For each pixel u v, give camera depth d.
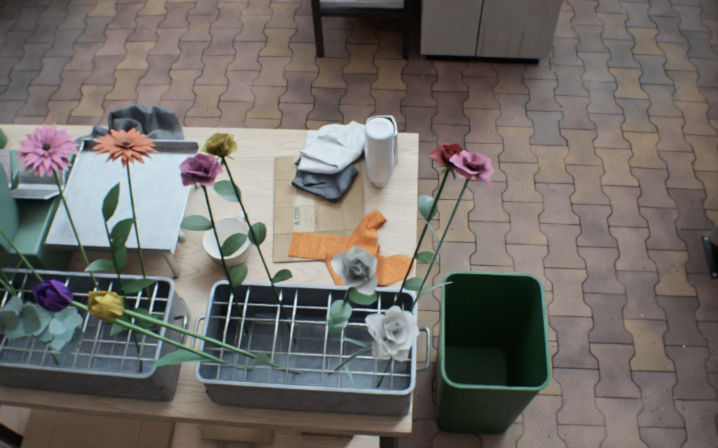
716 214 2.541
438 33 2.876
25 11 3.387
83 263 1.467
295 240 1.474
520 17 2.765
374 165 1.455
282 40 3.163
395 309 0.759
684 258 2.438
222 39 3.184
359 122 2.858
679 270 2.411
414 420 2.147
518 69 3.006
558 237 2.509
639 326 2.296
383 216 1.485
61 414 1.880
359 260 0.860
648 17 3.190
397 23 3.203
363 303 0.963
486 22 2.804
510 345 2.167
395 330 0.748
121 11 3.340
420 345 2.291
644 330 2.287
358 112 2.890
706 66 2.995
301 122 2.869
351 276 0.852
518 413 1.886
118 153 0.978
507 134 2.796
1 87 3.073
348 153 1.577
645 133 2.778
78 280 1.296
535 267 2.442
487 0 2.705
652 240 2.487
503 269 2.442
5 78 3.107
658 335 2.274
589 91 2.920
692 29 3.138
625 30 3.139
